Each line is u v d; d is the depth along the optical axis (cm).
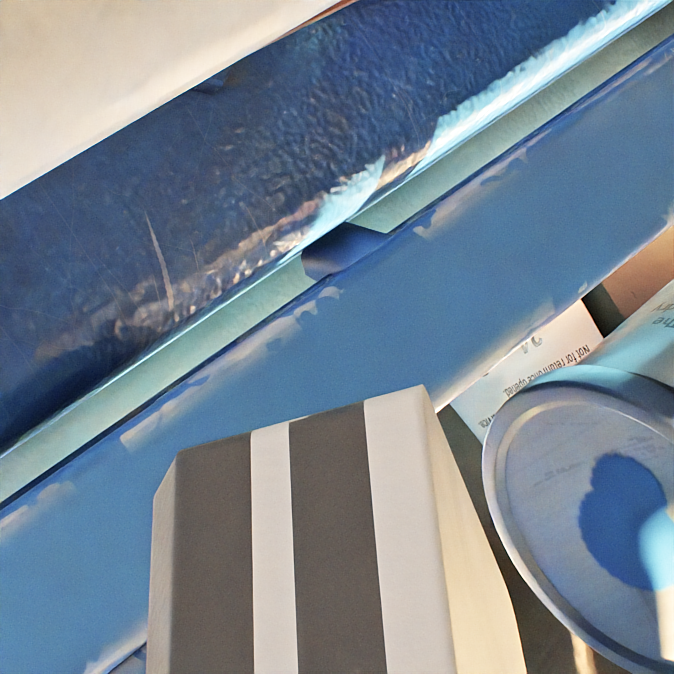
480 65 88.3
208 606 9.1
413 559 8.9
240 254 79.5
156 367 89.5
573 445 48.1
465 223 36.1
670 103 39.5
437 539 9.0
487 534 68.6
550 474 49.3
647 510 47.3
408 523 9.1
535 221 36.9
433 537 9.0
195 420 32.2
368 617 8.7
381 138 84.5
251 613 9.0
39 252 74.8
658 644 49.7
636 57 109.9
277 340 33.4
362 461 9.6
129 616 30.5
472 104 87.9
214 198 79.3
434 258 35.5
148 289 76.7
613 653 50.9
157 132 79.0
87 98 20.7
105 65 20.7
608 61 108.8
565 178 37.6
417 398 9.8
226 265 79.1
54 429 86.1
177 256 77.7
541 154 37.5
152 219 77.6
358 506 9.3
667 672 49.8
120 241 76.6
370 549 9.1
